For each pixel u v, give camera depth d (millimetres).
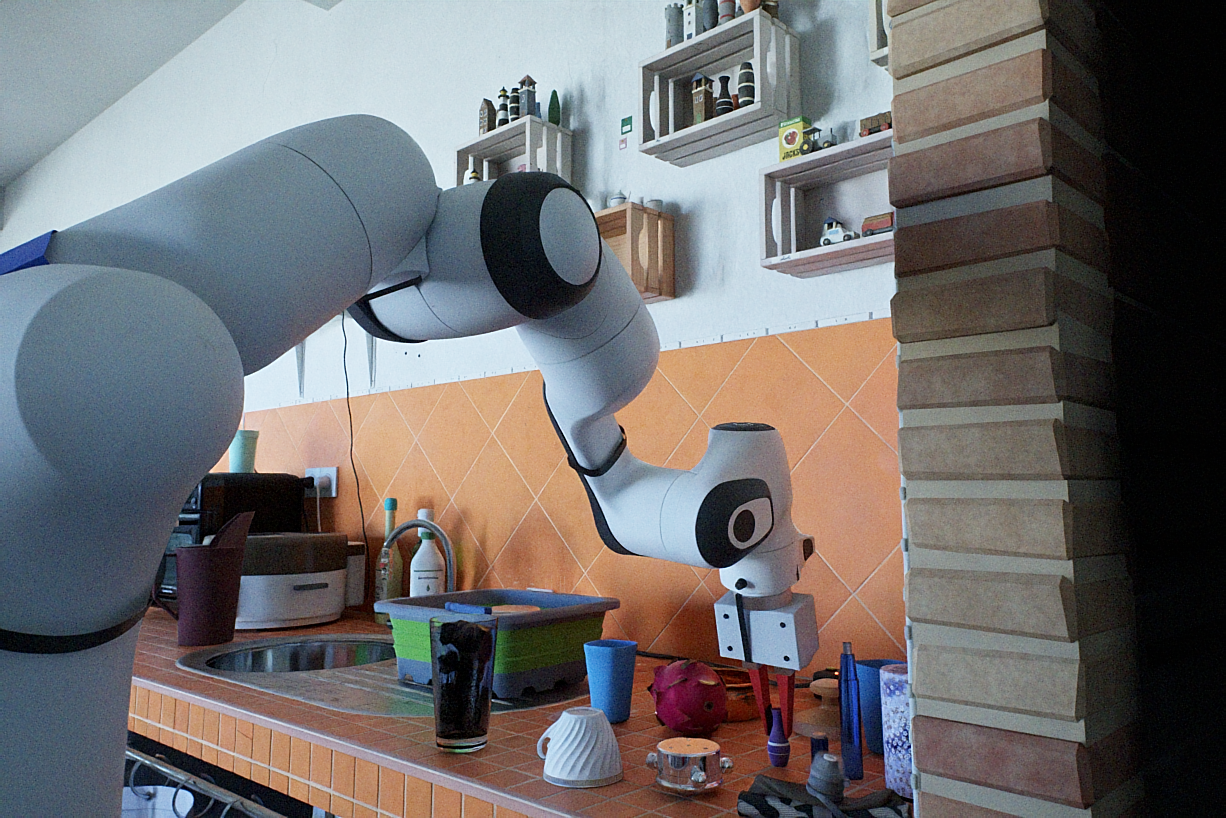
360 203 555
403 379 2458
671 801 934
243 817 1999
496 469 2152
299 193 526
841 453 1539
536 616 1409
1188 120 928
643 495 950
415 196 600
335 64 2820
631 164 1936
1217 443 831
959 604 666
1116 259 729
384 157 582
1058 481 636
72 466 357
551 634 1466
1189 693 774
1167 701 729
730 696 1254
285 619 2158
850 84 1592
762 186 1542
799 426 1598
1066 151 673
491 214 621
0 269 450
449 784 1019
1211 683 825
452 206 646
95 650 411
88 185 4285
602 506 975
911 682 703
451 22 2419
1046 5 658
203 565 1972
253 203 506
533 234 614
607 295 762
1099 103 737
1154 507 752
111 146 4112
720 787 980
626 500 962
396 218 582
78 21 3432
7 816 385
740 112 1585
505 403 2147
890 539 1470
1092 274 705
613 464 954
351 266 552
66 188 4496
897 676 951
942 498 689
